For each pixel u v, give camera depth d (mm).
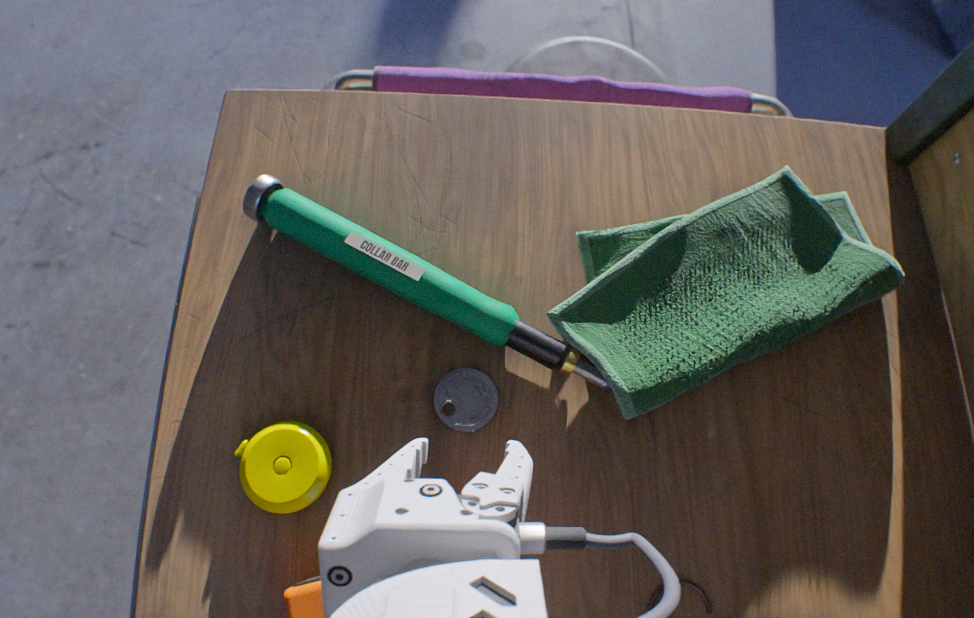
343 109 399
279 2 1514
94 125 1344
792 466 344
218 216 364
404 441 329
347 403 333
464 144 398
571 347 357
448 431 333
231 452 319
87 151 1319
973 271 361
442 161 392
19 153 1302
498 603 164
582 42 956
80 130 1336
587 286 353
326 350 343
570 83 482
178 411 323
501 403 341
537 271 371
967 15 1561
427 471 325
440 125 401
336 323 348
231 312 345
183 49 1439
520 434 336
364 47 1483
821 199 404
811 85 1583
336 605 185
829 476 344
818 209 387
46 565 1020
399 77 469
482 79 476
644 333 352
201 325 340
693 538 326
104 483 1084
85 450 1100
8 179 1277
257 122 390
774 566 324
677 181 403
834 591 322
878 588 324
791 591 320
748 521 331
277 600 296
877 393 365
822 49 1637
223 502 310
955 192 376
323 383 336
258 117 391
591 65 940
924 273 399
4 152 1299
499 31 1539
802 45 1633
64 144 1320
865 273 364
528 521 321
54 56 1404
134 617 286
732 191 405
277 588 298
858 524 336
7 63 1388
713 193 403
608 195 395
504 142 401
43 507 1055
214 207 366
